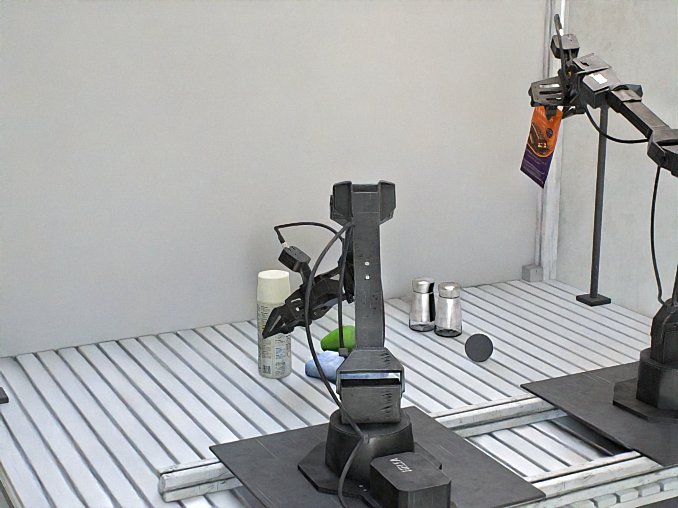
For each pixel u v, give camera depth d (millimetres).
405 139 2718
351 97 2630
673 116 3186
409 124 2714
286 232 2632
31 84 2302
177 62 2427
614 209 3170
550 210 2908
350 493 1686
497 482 1736
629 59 3076
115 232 2450
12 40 2267
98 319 2476
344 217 1800
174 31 2409
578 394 2078
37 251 2383
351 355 1742
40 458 1926
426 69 2701
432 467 1661
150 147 2442
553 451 1954
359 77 2627
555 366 2354
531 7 2794
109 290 2473
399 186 2740
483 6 2733
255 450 1846
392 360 1744
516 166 2880
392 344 2480
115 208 2438
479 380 2289
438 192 2793
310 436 1899
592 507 1775
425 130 2738
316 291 2126
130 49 2376
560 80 2259
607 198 3150
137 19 2368
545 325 2605
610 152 3119
